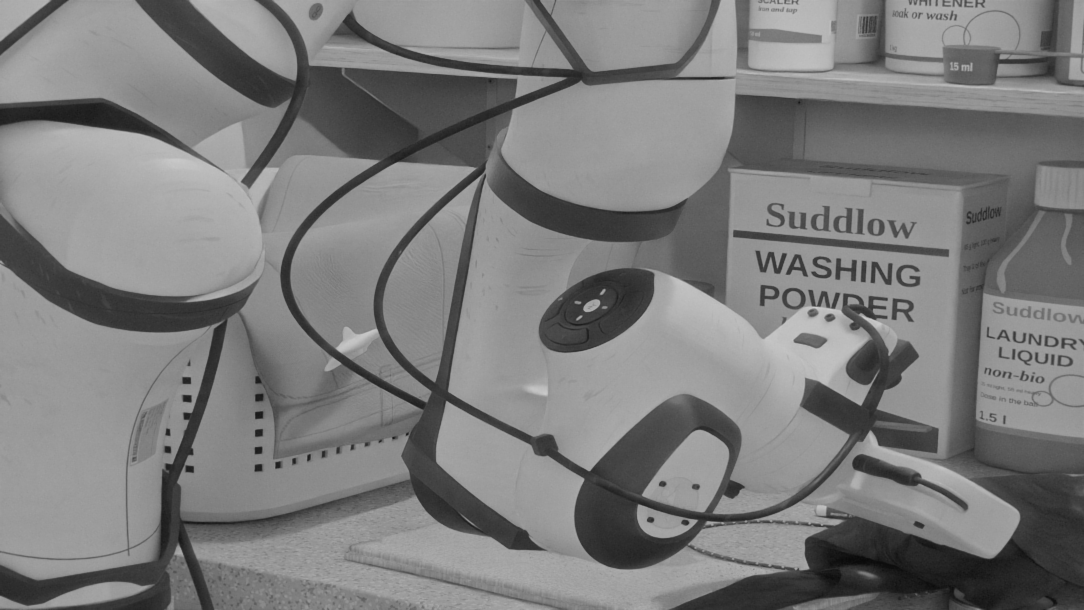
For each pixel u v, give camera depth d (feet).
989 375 6.573
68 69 3.902
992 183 6.722
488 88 7.823
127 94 3.943
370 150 7.825
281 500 5.945
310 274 5.657
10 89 3.884
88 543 3.830
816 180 6.722
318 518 5.985
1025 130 6.910
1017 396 6.521
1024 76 6.408
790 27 6.372
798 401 4.735
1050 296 6.424
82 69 3.906
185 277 3.563
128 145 3.630
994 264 6.530
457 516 4.797
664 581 5.396
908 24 6.386
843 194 6.691
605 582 5.368
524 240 4.667
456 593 5.381
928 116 7.057
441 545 5.641
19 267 3.572
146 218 3.531
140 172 3.557
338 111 7.679
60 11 3.878
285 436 5.694
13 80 3.887
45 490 3.781
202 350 5.744
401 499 6.180
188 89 3.912
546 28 4.370
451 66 4.222
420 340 5.980
